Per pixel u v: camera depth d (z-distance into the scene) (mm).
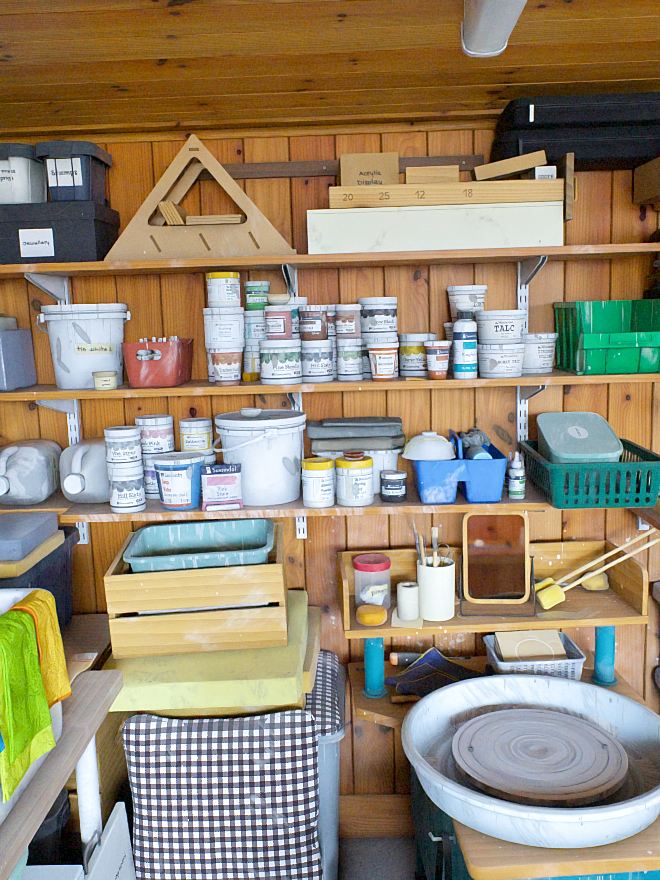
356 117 1967
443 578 1832
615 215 2034
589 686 1722
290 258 1810
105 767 1875
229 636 1792
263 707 1816
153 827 1723
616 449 1804
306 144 2022
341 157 1844
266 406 2124
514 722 1649
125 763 2046
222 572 1761
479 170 1791
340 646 2219
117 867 1618
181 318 2094
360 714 1833
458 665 2018
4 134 2008
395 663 2034
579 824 1312
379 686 1885
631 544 2160
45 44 1481
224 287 1837
